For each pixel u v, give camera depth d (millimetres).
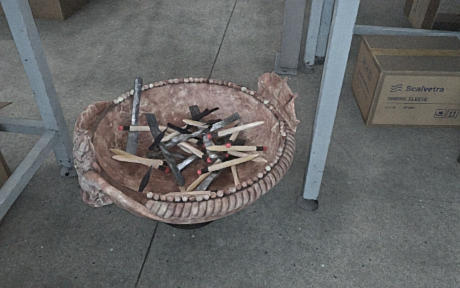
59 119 1087
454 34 1603
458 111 1368
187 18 2094
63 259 985
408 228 1077
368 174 1232
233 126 1120
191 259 992
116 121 1045
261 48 1853
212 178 929
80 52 1792
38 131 1112
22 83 1589
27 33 917
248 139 1078
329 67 846
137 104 1056
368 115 1387
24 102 1490
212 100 1150
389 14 2182
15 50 1795
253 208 1120
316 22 1551
